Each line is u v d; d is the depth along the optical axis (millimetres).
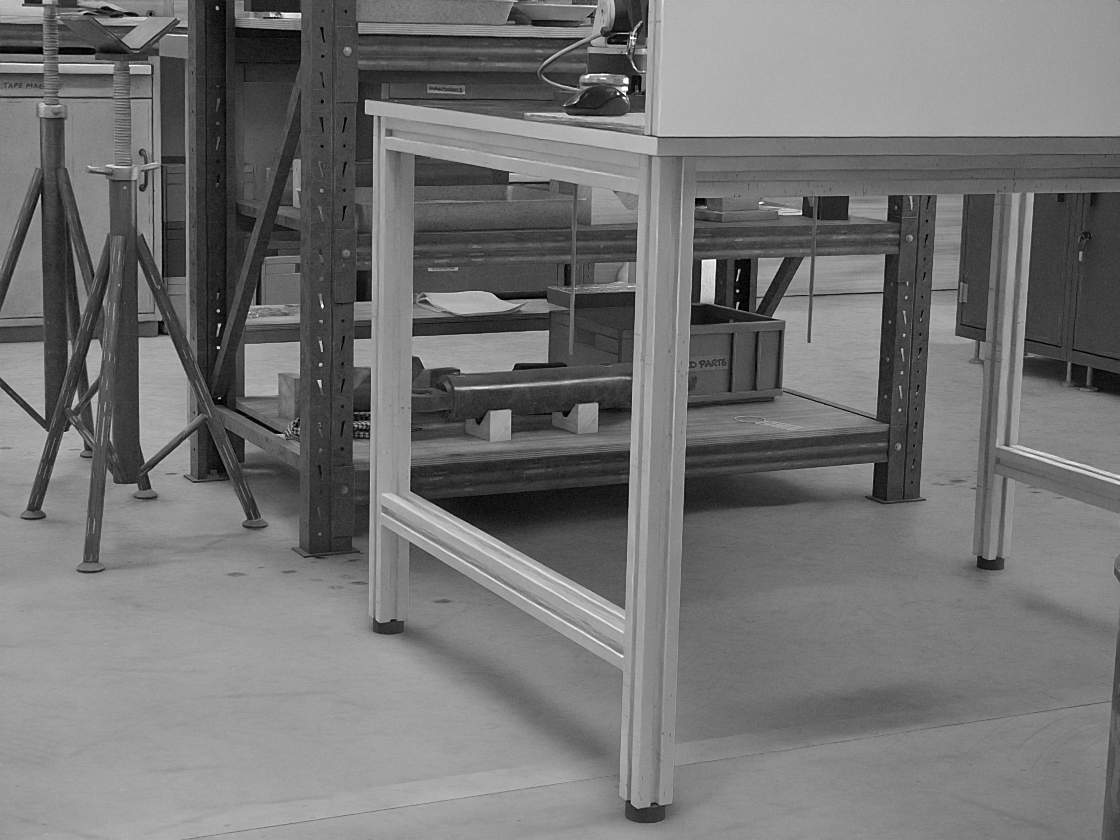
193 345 4324
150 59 6069
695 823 2573
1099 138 2665
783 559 3848
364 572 3683
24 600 3456
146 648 3216
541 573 2835
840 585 3680
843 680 3148
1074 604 3597
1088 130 2648
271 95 6874
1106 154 2687
